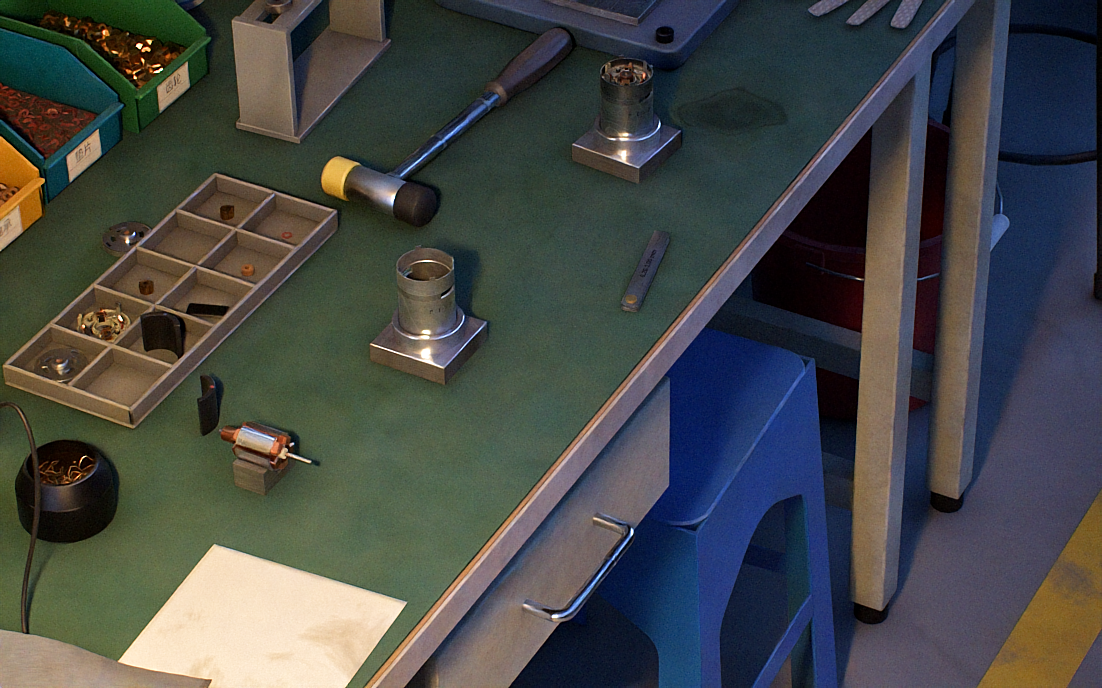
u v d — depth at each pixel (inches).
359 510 87.46
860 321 135.16
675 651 109.67
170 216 97.62
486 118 103.04
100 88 101.38
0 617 84.17
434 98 104.04
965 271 126.42
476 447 89.57
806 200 100.82
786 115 102.92
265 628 83.66
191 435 90.19
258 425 87.99
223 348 93.42
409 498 87.83
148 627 83.75
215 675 82.25
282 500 87.84
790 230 142.74
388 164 101.00
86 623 83.94
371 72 105.36
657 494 98.68
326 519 87.17
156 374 92.07
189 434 90.23
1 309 95.12
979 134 122.38
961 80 121.40
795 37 106.72
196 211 98.86
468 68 105.47
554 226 98.14
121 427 90.52
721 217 98.39
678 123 102.64
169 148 101.91
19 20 106.04
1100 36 139.85
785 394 112.25
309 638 83.32
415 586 84.92
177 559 85.93
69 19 106.29
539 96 104.04
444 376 91.68
